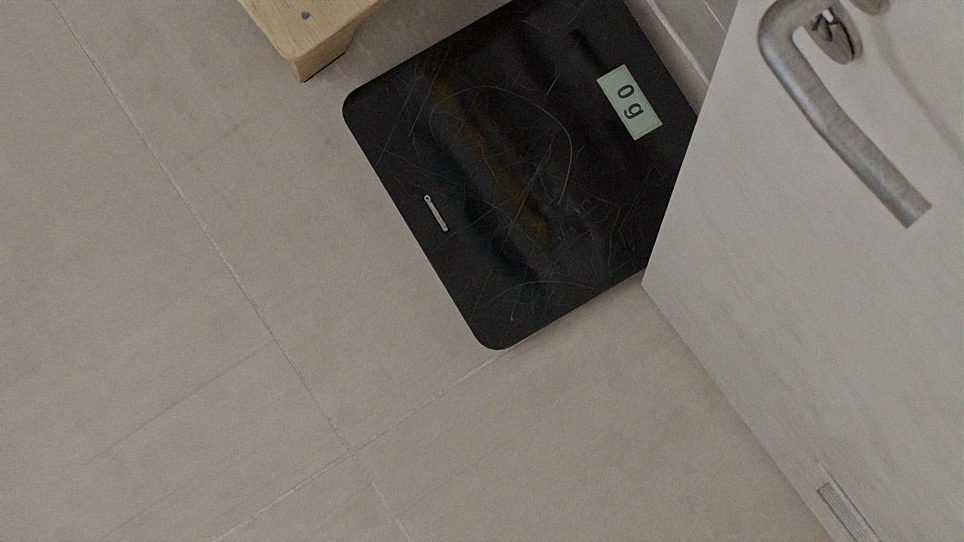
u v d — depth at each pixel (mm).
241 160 2088
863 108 1150
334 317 2056
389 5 2119
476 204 2048
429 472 2025
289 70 2106
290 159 2088
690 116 2065
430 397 2040
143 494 2023
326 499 2021
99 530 2016
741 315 1742
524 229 2043
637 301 2057
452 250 2040
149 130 2095
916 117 1086
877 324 1396
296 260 2068
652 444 2029
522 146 2060
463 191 2051
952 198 1115
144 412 2038
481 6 2118
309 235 2072
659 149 2058
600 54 2078
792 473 1972
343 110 2068
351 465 2027
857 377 1531
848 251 1349
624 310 2055
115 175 2086
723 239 1630
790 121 1284
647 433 2031
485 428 2033
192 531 2015
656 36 2111
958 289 1201
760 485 2021
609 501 2018
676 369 2043
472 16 2116
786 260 1501
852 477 1754
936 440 1447
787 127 1297
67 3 2122
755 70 1282
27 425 2037
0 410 2040
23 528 2017
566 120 2065
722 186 1530
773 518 2014
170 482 2025
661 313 2055
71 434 2035
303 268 2066
